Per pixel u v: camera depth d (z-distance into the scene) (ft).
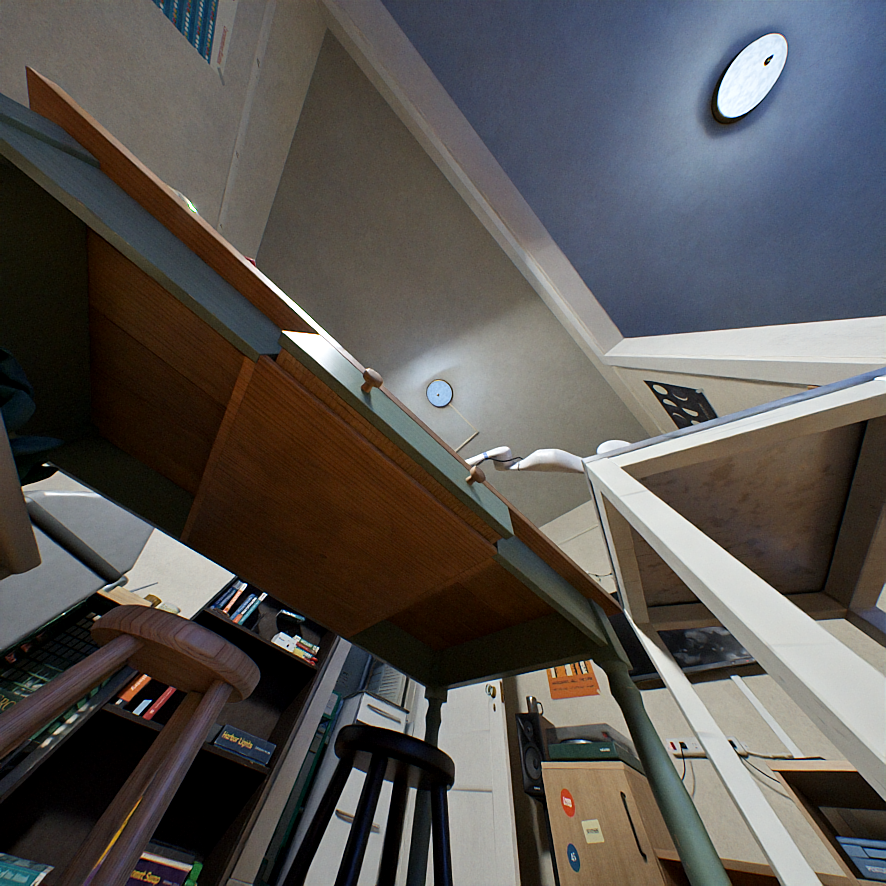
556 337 6.507
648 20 4.079
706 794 3.480
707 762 3.640
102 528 2.308
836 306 5.340
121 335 1.406
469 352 7.051
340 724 5.178
